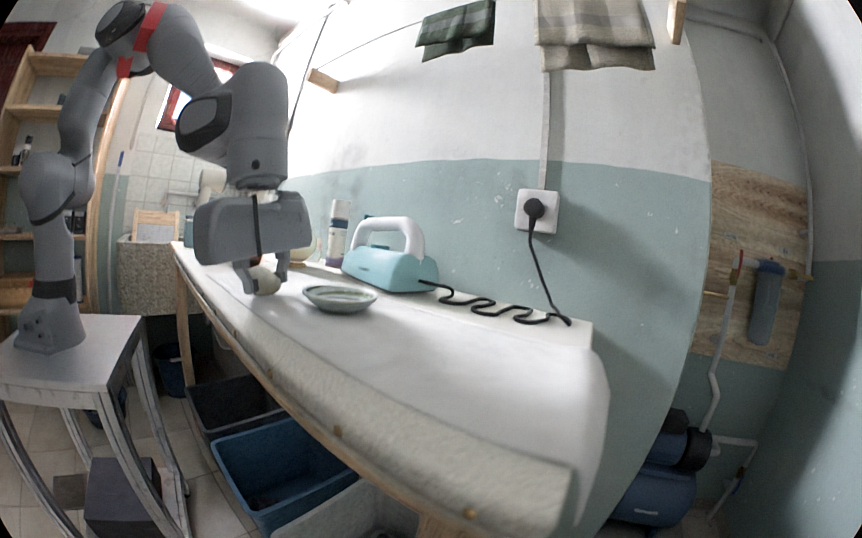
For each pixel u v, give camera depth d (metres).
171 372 0.973
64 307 0.210
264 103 0.270
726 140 0.613
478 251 0.636
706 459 0.474
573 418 0.149
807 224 0.385
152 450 0.617
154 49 0.194
